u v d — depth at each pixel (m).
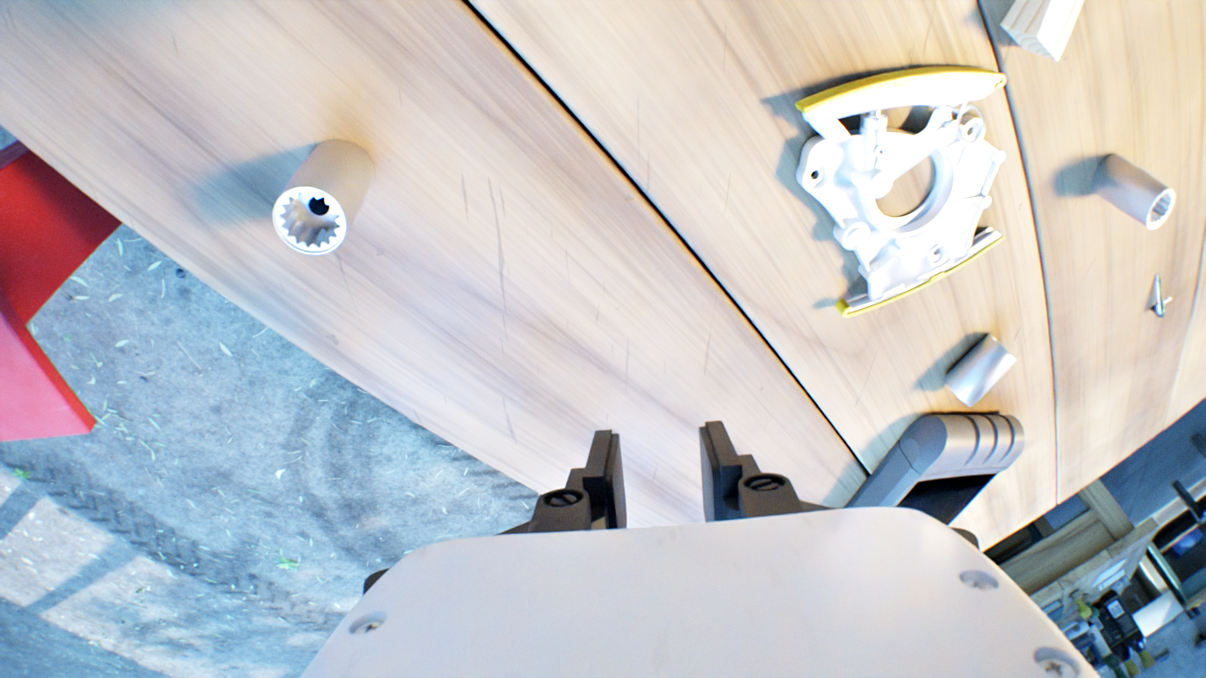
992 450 0.390
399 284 0.259
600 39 0.203
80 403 0.273
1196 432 2.755
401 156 0.220
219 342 1.179
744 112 0.231
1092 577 1.035
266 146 0.205
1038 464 0.511
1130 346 0.407
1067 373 0.409
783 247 0.280
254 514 1.612
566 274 0.271
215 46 0.175
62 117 0.173
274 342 1.207
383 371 0.291
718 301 0.296
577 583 0.073
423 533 1.782
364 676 0.055
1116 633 1.239
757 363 0.331
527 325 0.287
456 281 0.264
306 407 1.351
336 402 1.356
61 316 1.039
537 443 0.346
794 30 0.209
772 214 0.266
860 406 0.376
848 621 0.057
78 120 0.176
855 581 0.065
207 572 1.819
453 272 0.260
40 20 0.146
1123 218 0.304
